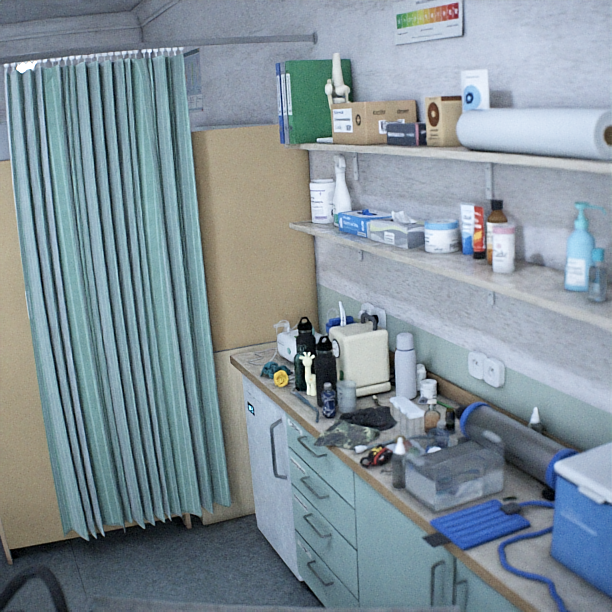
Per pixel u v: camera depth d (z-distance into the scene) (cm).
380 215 266.5
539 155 169.1
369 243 251.7
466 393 248.8
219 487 337.5
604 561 144.0
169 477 328.3
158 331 314.5
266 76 372.7
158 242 306.5
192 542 341.2
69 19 587.9
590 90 175.5
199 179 321.6
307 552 276.6
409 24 245.1
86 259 301.1
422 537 174.9
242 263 337.2
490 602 163.6
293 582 306.4
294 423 266.9
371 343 262.6
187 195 305.1
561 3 177.7
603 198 178.9
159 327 314.3
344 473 232.1
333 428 240.6
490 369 234.8
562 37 180.5
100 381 309.2
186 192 305.3
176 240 304.6
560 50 182.3
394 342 293.3
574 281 174.7
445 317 256.7
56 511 325.7
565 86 183.6
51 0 497.4
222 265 333.7
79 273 289.7
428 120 219.8
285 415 274.4
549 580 151.2
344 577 245.9
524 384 221.0
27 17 554.5
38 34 587.0
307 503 267.8
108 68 278.7
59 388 305.0
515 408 226.8
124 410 307.2
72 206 285.5
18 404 309.8
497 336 230.5
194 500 330.1
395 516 203.5
